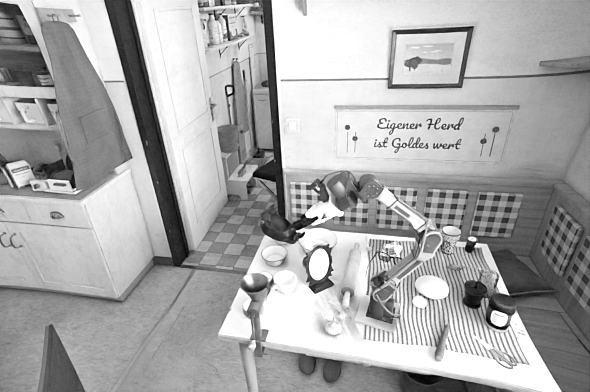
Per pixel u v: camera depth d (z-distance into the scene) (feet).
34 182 7.262
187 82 9.160
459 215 6.807
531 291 6.004
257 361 6.854
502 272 6.183
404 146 6.605
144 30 7.357
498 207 6.563
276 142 7.113
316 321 4.493
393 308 4.410
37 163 8.350
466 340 4.136
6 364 7.244
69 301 8.549
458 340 4.141
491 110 5.994
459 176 6.584
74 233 7.426
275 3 5.960
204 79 10.151
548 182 6.205
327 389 6.293
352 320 4.479
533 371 3.818
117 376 6.740
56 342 5.242
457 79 5.859
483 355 3.962
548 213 6.389
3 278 8.704
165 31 8.037
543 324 5.612
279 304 4.774
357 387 6.296
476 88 5.898
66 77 6.169
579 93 5.659
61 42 6.101
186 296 8.483
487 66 5.719
